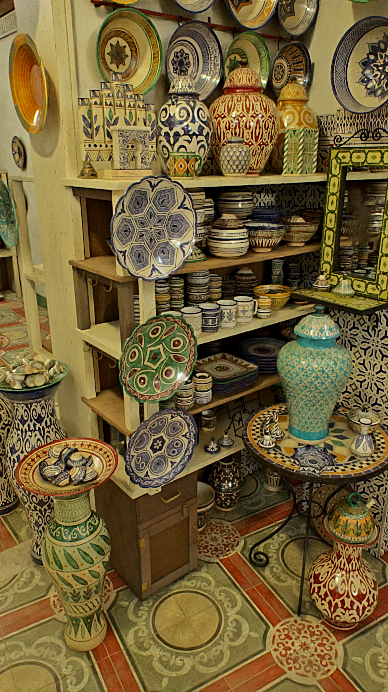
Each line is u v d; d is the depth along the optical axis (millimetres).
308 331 1761
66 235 1880
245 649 1899
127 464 1723
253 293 2317
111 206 1911
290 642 1927
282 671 1818
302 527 2523
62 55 1650
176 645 1915
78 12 1658
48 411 2057
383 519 2249
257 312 2095
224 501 2578
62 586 1748
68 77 1681
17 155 5715
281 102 2053
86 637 1885
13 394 1932
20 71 1773
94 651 1893
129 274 1609
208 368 2172
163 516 2021
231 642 1927
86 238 1883
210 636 1951
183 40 1870
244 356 2312
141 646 1911
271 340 2411
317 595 1934
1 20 5247
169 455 1882
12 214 2244
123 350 1570
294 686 1766
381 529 2270
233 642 1927
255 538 2451
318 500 2547
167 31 1871
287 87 2077
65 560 1695
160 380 1747
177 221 1600
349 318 2151
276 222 2110
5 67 5485
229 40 2050
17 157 5721
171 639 1939
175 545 2127
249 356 2270
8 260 6829
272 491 2794
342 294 1991
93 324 2004
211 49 1906
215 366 2193
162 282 1983
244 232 1882
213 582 2198
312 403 1811
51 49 1653
